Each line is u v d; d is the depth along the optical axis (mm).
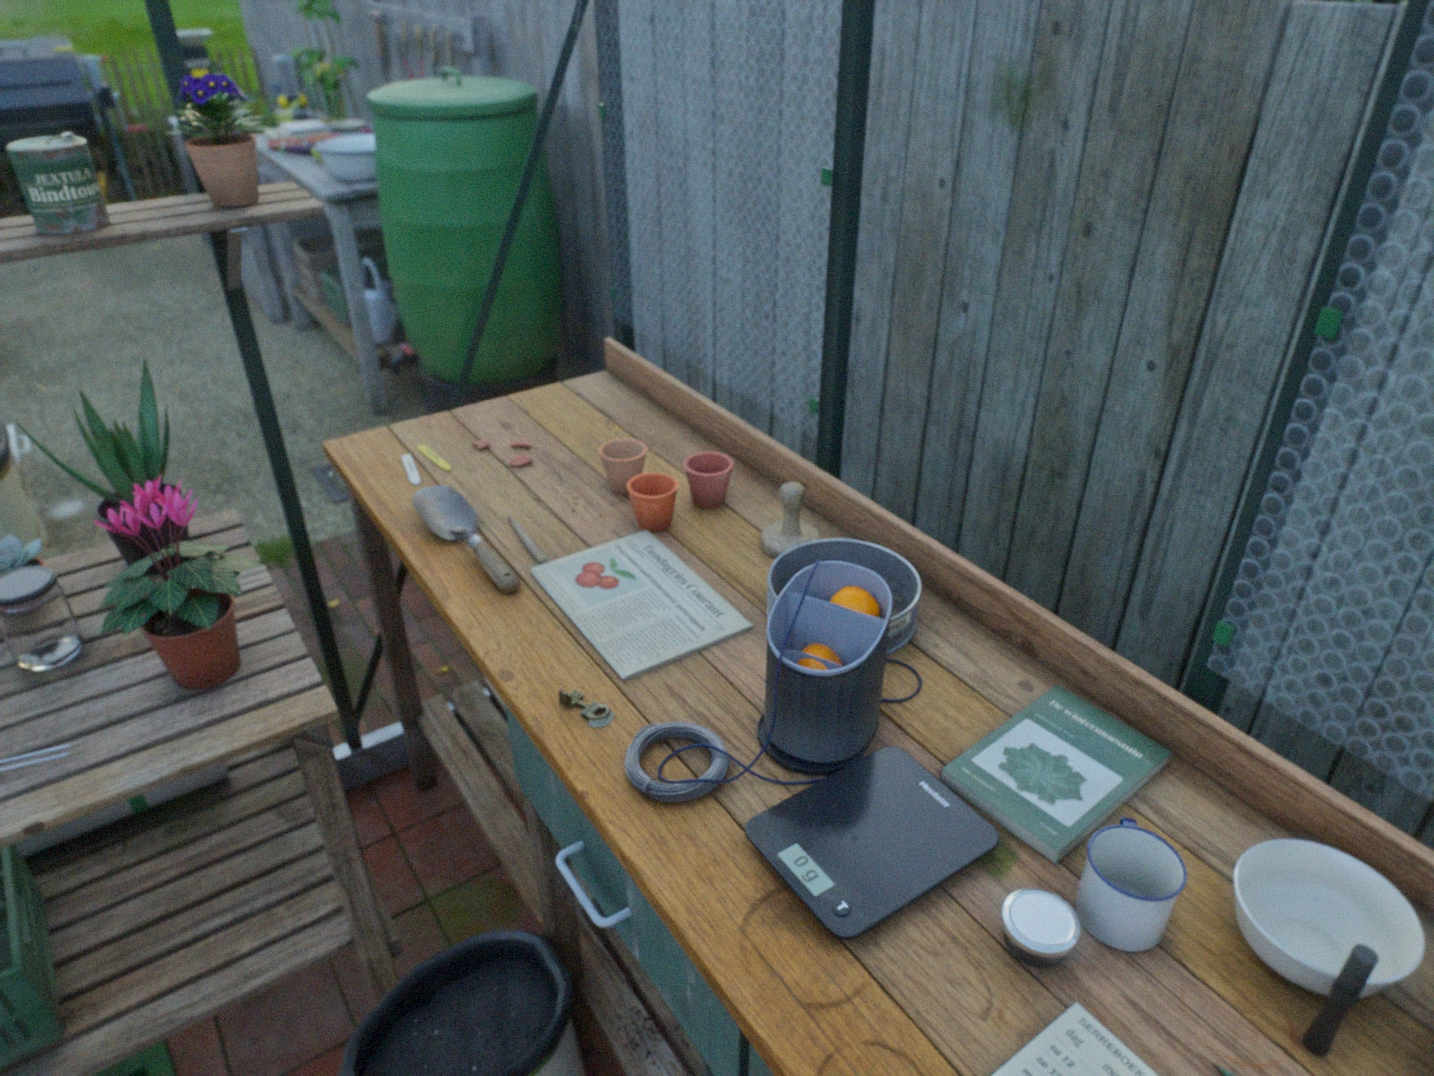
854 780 1080
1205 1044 845
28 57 5566
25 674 1391
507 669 1270
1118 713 1186
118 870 1723
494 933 1521
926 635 1324
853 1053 840
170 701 1345
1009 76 1852
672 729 1151
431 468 1732
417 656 2679
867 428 2512
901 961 914
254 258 4671
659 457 1762
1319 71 1416
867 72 1345
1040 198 1875
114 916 1637
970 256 2061
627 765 1105
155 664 1408
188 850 1751
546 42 3326
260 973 1547
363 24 4833
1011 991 888
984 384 2136
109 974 1547
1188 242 1654
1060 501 2053
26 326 4855
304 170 3764
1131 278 1771
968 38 1902
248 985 1530
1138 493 1886
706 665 1275
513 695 1228
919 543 1402
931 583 1406
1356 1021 862
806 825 1027
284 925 1620
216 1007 1502
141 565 1297
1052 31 1750
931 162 2072
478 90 3035
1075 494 2015
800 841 1010
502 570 1412
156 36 1464
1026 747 1121
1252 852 936
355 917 1534
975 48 1896
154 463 1596
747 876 995
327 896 1667
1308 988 857
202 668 1339
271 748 1965
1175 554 1858
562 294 3829
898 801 1054
